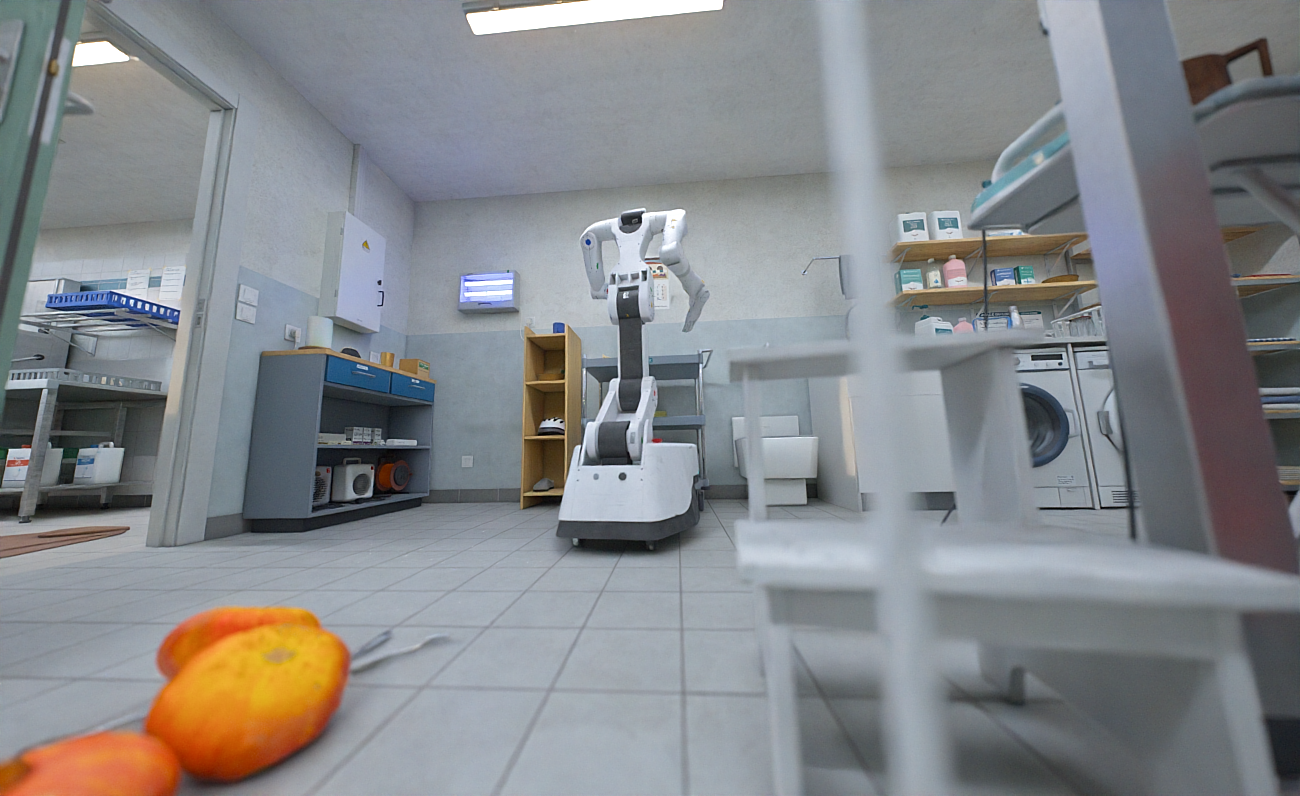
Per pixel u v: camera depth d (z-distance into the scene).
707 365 2.618
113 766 0.328
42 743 0.478
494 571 1.152
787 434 2.648
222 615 0.560
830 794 0.389
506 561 1.256
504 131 2.500
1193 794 0.312
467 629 0.775
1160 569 0.303
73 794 0.302
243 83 1.911
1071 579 0.296
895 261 2.769
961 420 0.598
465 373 2.939
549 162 2.776
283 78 2.113
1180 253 0.471
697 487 2.119
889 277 0.149
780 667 0.353
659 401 2.795
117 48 1.892
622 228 1.895
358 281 2.426
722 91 2.255
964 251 2.657
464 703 0.545
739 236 2.919
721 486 2.673
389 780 0.418
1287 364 2.276
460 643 0.718
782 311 2.815
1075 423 1.916
